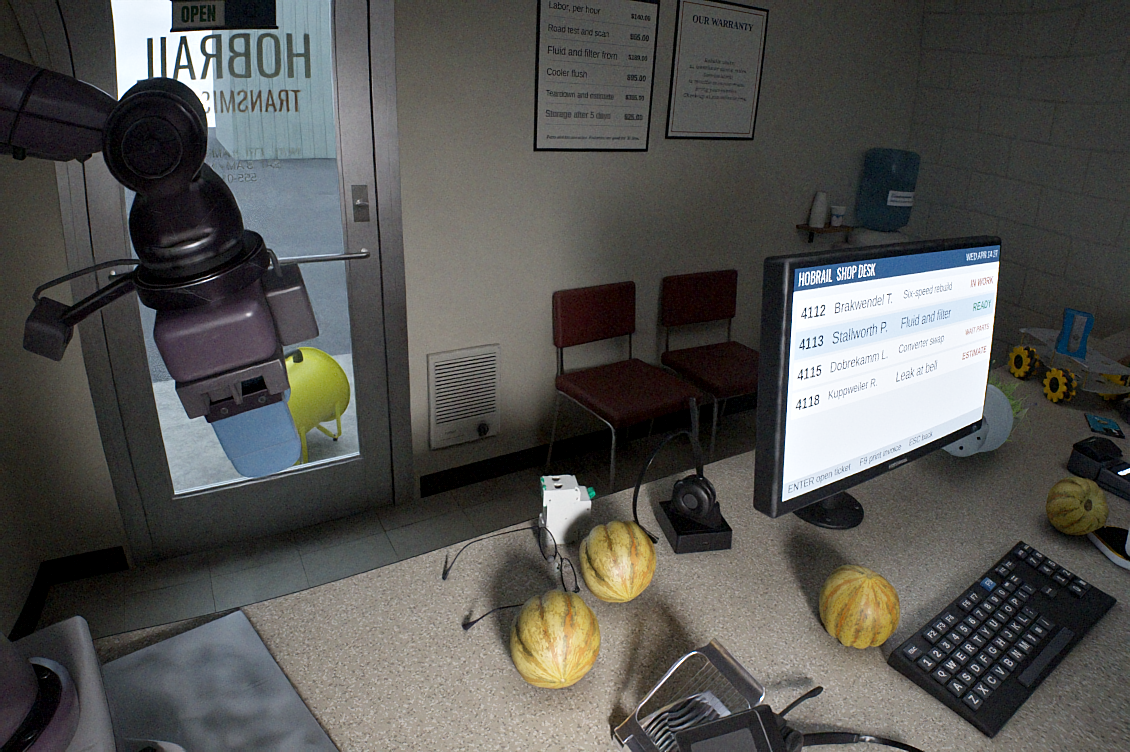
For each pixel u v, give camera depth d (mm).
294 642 701
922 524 960
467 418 2534
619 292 2675
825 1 2841
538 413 2753
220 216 308
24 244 1619
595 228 2597
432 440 2489
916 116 3402
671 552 881
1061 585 788
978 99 3065
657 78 2521
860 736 598
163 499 2059
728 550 891
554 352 2692
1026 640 697
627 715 637
